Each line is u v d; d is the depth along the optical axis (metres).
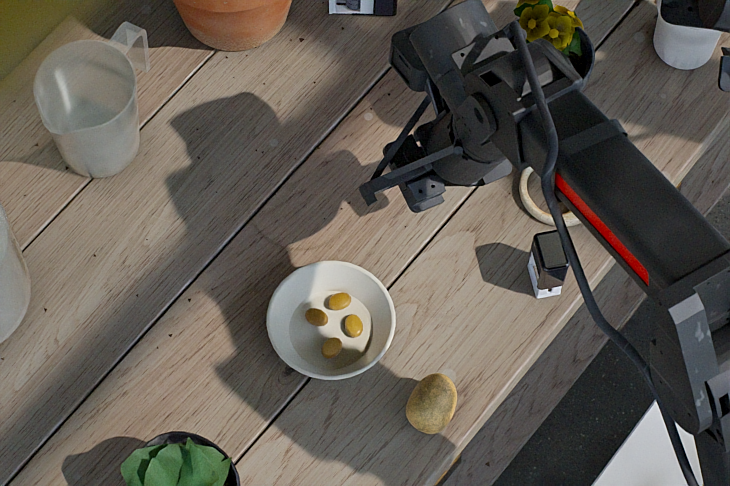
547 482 2.314
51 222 1.580
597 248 1.577
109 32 1.664
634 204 1.157
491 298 1.555
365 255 1.570
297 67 1.650
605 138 1.195
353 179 1.602
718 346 1.141
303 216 1.586
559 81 1.232
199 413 1.506
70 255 1.566
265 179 1.600
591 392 2.368
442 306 1.551
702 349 1.111
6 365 1.521
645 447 1.479
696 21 1.369
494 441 2.159
